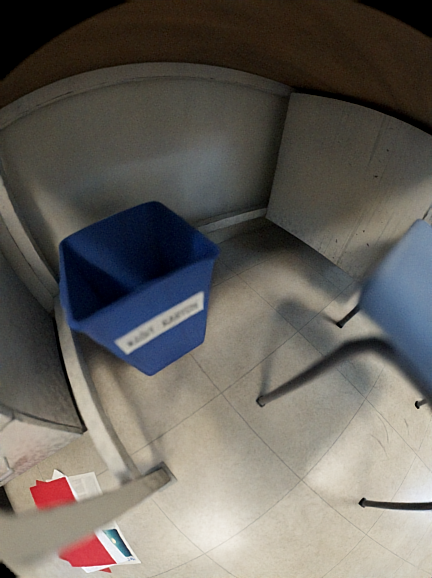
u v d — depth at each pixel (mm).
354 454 441
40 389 273
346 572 199
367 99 239
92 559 157
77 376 320
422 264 153
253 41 94
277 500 367
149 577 175
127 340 324
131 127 309
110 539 228
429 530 218
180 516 319
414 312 112
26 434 187
